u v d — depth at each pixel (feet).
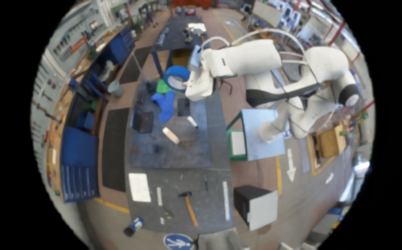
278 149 2.278
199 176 2.070
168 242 2.694
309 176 4.193
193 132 2.152
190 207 1.730
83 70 3.002
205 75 0.918
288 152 4.884
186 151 1.999
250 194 2.938
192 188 1.957
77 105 3.819
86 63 3.247
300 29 19.750
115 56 5.437
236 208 3.469
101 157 4.093
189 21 5.360
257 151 2.249
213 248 1.483
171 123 2.195
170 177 2.016
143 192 1.800
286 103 1.537
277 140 2.371
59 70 1.682
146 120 2.122
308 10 13.006
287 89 0.735
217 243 1.676
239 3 14.716
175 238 2.873
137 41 8.554
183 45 3.894
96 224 1.994
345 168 3.825
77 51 2.702
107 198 3.206
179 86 1.359
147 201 1.726
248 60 0.686
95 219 2.185
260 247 2.419
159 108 2.311
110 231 2.151
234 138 4.035
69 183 1.406
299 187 3.969
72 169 1.893
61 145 1.544
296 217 3.056
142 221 1.409
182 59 5.264
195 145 2.055
